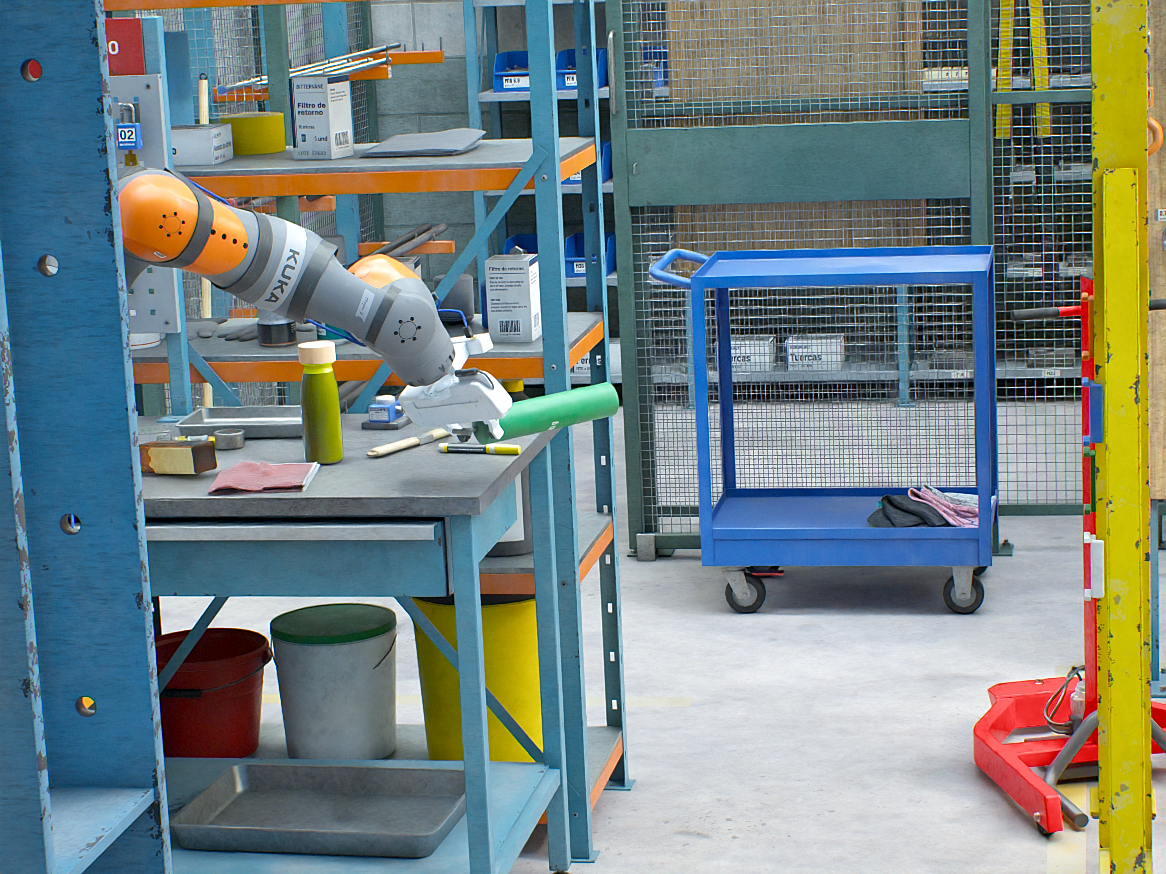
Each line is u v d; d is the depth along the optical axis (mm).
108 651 2910
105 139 2795
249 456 4595
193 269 3984
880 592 6886
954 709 5896
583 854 5082
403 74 9803
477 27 9720
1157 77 5729
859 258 6920
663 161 7101
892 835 5141
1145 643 4171
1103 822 4240
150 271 7468
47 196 2819
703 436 6634
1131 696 3929
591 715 5975
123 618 2899
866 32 7041
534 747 5053
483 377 4189
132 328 4928
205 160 5051
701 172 7089
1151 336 5839
